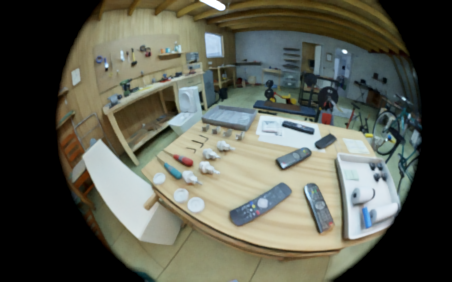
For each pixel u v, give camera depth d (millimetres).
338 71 6262
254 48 4325
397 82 1552
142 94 1143
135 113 1548
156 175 351
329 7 1007
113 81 1009
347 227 127
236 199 304
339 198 236
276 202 267
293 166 398
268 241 183
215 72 3697
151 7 1025
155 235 335
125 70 1164
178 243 501
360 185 236
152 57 1582
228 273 321
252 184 350
